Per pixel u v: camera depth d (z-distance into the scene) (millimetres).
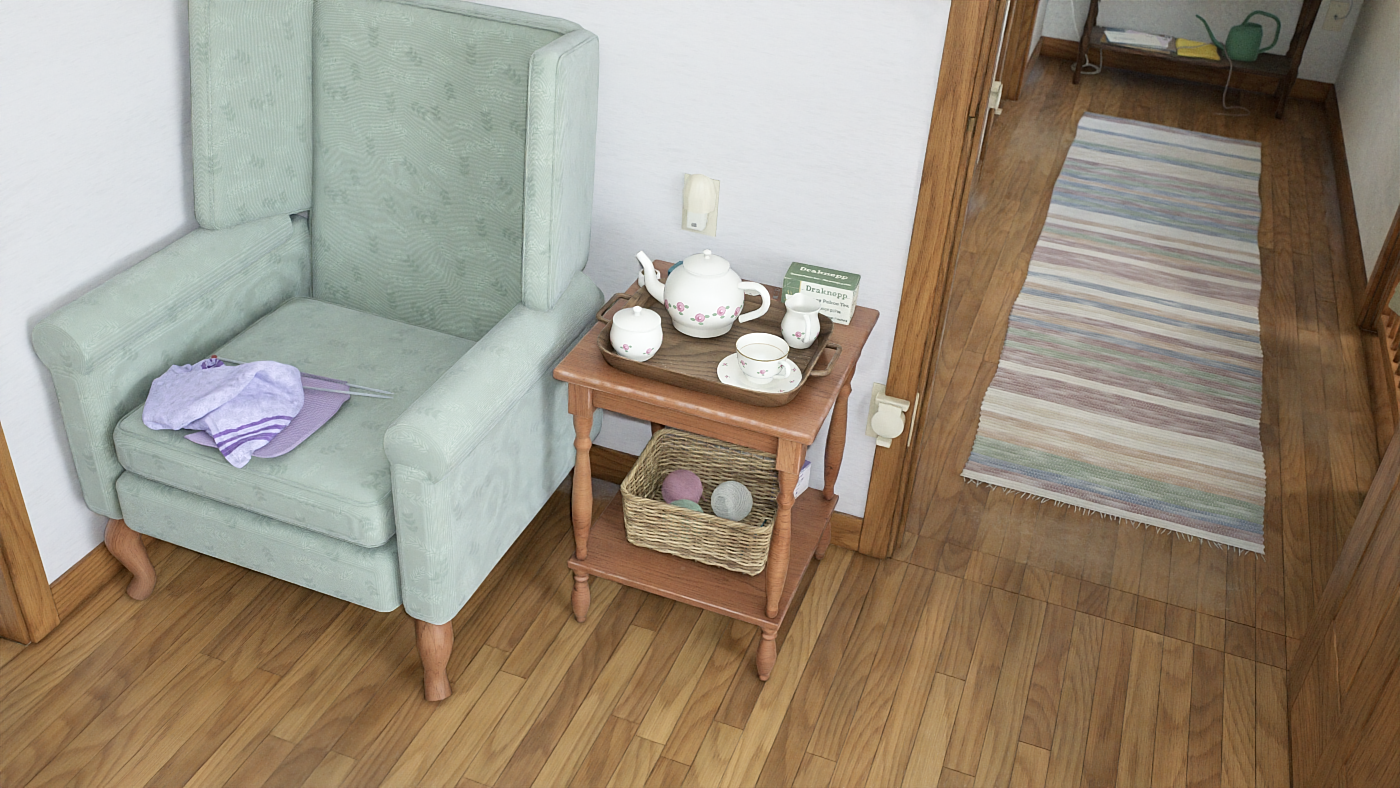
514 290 2415
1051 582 2591
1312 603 2581
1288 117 5041
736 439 2051
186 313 2265
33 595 2236
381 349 2355
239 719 2160
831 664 2354
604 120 2343
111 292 2135
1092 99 5079
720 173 2313
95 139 2135
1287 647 2467
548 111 2019
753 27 2151
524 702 2230
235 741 2120
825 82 2154
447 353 2356
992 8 1995
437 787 2066
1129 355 3371
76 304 2093
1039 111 4924
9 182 1989
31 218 2048
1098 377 3266
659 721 2213
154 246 2333
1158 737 2252
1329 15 5045
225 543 2142
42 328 2053
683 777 2114
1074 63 5438
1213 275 3803
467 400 1944
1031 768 2175
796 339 2149
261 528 2098
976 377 3239
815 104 2181
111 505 2226
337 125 2415
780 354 2074
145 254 2316
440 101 2320
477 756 2124
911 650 2398
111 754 2082
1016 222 4047
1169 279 3762
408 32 2298
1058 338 3424
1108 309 3581
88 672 2227
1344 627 2099
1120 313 3565
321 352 2327
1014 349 3360
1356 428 3146
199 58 2204
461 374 1985
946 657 2387
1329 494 2904
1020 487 2845
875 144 2178
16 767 2049
